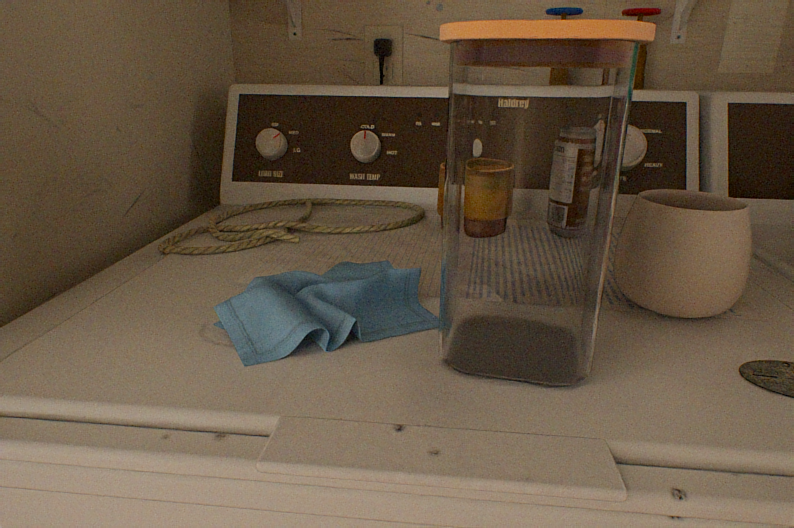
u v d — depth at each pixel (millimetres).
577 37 263
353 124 802
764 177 745
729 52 918
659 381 349
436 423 304
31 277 541
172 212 809
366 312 429
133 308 443
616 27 260
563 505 269
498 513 273
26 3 519
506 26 269
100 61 630
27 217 532
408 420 306
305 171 801
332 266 542
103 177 645
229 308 388
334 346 382
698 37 916
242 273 522
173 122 800
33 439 296
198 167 886
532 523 273
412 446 282
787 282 535
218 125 954
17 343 398
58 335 397
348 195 793
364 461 271
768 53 913
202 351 378
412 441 286
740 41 911
